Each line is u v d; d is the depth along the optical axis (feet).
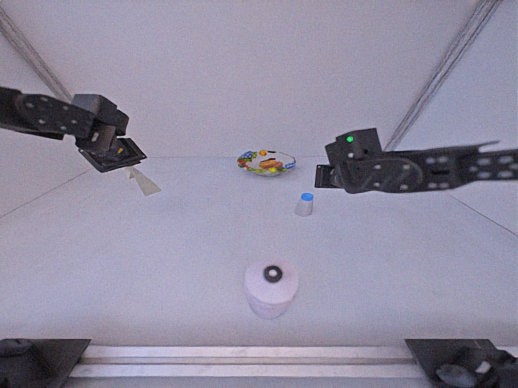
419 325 1.083
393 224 1.838
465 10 1.914
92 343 1.017
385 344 1.007
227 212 2.017
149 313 1.146
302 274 1.371
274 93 2.573
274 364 0.859
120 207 2.106
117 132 1.054
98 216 1.968
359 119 2.883
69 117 0.789
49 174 2.426
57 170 2.522
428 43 2.130
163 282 1.322
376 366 0.850
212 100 2.650
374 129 0.807
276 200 2.213
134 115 2.831
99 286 1.298
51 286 1.300
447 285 1.292
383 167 0.653
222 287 1.288
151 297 1.231
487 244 1.610
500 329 1.064
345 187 0.903
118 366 0.854
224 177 2.743
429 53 2.206
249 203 2.162
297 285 0.662
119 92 2.562
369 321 1.103
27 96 0.655
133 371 0.839
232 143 3.246
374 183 0.711
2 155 1.983
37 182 2.294
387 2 1.868
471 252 1.537
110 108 0.977
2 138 1.983
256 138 3.163
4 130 1.999
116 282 1.323
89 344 1.013
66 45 2.146
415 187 0.588
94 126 0.961
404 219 1.902
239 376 0.824
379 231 1.754
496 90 1.838
